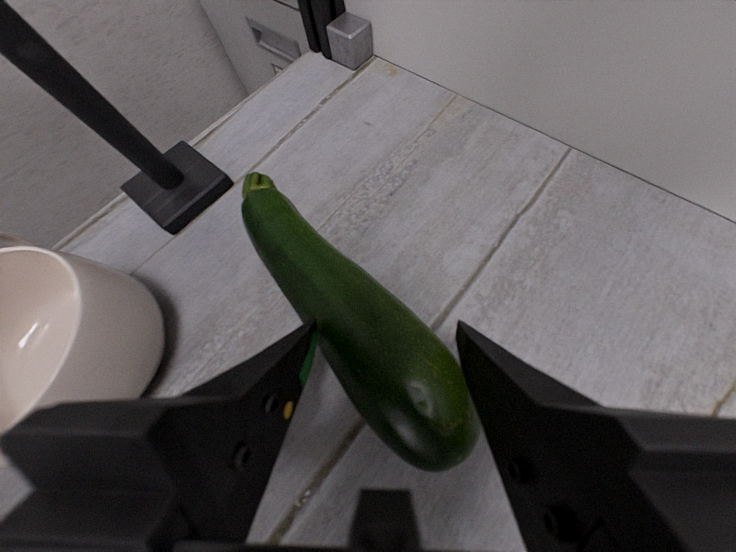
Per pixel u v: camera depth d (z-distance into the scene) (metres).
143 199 0.198
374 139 0.220
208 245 0.195
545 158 0.202
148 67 0.571
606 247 0.174
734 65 0.129
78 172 0.583
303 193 0.205
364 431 0.146
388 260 0.181
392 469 0.139
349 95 0.240
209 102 0.696
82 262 0.136
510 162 0.203
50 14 0.445
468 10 0.182
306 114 0.235
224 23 0.557
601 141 0.188
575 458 0.057
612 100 0.168
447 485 0.135
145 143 0.172
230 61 0.679
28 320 0.167
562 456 0.061
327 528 0.133
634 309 0.159
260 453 0.082
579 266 0.171
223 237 0.196
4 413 0.149
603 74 0.162
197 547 0.052
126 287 0.146
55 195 0.576
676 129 0.159
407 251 0.182
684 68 0.140
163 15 0.544
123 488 0.052
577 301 0.163
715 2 0.120
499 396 0.086
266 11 0.452
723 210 0.173
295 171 0.214
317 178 0.210
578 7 0.148
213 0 0.524
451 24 0.195
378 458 0.141
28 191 0.542
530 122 0.210
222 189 0.207
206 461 0.061
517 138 0.210
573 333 0.157
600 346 0.153
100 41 0.501
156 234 0.201
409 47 0.229
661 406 0.141
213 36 0.624
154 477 0.050
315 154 0.218
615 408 0.061
